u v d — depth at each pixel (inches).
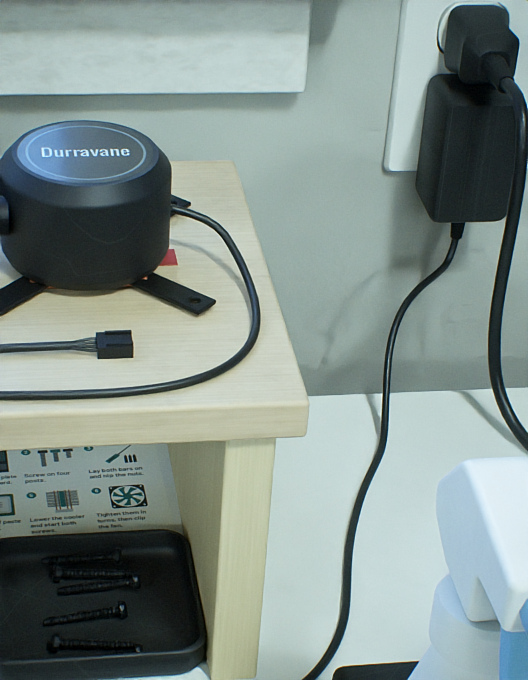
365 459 30.70
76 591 26.92
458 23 30.94
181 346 23.78
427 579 28.03
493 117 31.17
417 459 30.80
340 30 31.46
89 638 26.22
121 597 27.05
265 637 26.63
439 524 20.20
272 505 29.42
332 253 34.16
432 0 31.20
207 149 32.41
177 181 27.91
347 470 30.39
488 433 31.62
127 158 24.50
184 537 27.69
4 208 24.21
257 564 24.52
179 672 25.70
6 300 24.23
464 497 19.10
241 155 32.59
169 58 30.72
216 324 24.32
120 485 29.60
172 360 23.47
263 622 26.91
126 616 26.48
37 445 22.53
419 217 34.01
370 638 26.76
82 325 24.07
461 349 36.02
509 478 18.87
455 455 30.98
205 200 27.42
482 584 18.60
